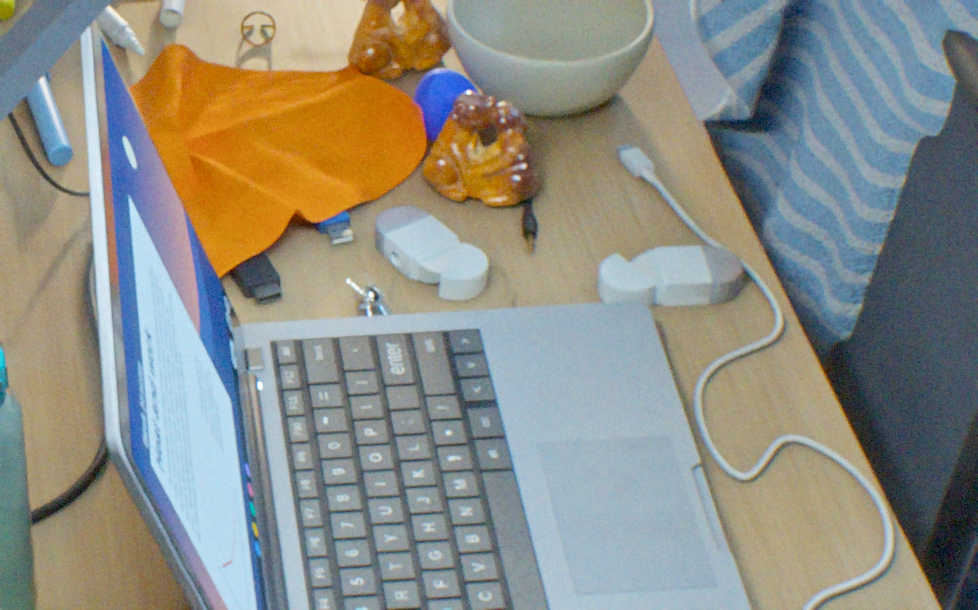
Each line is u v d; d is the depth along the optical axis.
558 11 1.559
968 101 1.239
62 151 1.493
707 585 1.178
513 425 1.272
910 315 1.321
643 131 1.493
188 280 1.235
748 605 1.167
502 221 1.432
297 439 1.271
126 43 1.584
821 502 1.241
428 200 1.452
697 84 2.805
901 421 1.328
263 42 1.586
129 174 1.179
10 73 0.823
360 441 1.267
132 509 1.265
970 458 1.223
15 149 1.515
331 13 1.613
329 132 1.498
